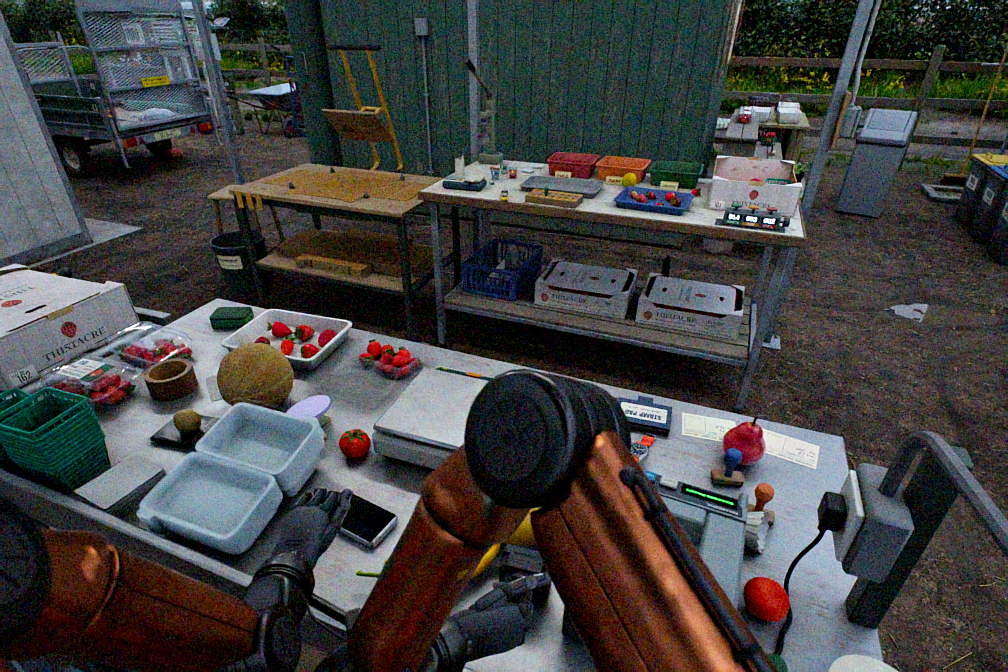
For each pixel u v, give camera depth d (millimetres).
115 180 6048
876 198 4795
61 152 6064
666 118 3807
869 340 3094
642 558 315
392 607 433
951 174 5699
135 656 402
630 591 312
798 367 2866
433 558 419
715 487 984
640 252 4216
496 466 374
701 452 1062
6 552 303
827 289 3654
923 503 643
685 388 2710
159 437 1084
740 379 2776
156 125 5927
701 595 306
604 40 3722
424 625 442
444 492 420
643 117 3860
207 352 1378
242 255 3394
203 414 1167
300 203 2897
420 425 1007
